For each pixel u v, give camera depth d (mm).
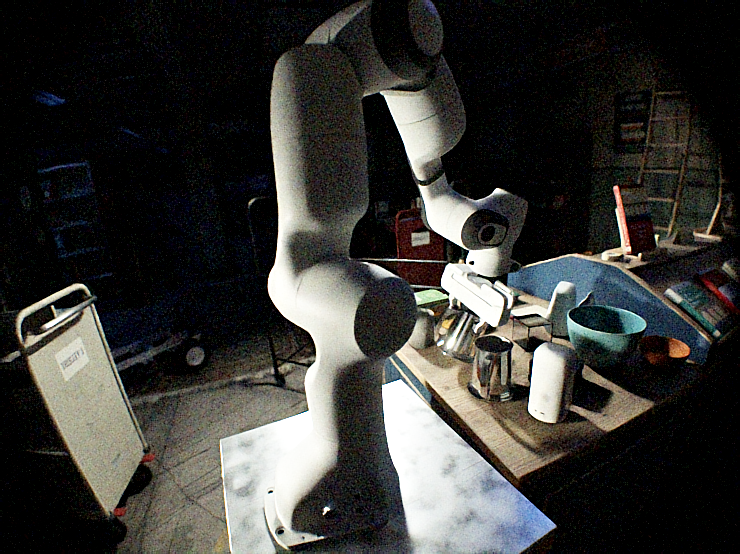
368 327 328
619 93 3416
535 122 4726
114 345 3126
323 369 398
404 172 6728
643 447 677
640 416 604
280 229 396
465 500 482
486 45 4962
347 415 429
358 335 331
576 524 671
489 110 5597
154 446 1753
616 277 926
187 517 1315
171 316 3800
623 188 1031
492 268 710
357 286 341
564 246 4166
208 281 5225
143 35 2737
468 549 406
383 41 334
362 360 363
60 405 1017
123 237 4533
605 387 704
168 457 1670
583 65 3754
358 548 425
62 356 1073
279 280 434
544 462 540
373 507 472
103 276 4069
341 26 358
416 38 331
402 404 722
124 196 4765
